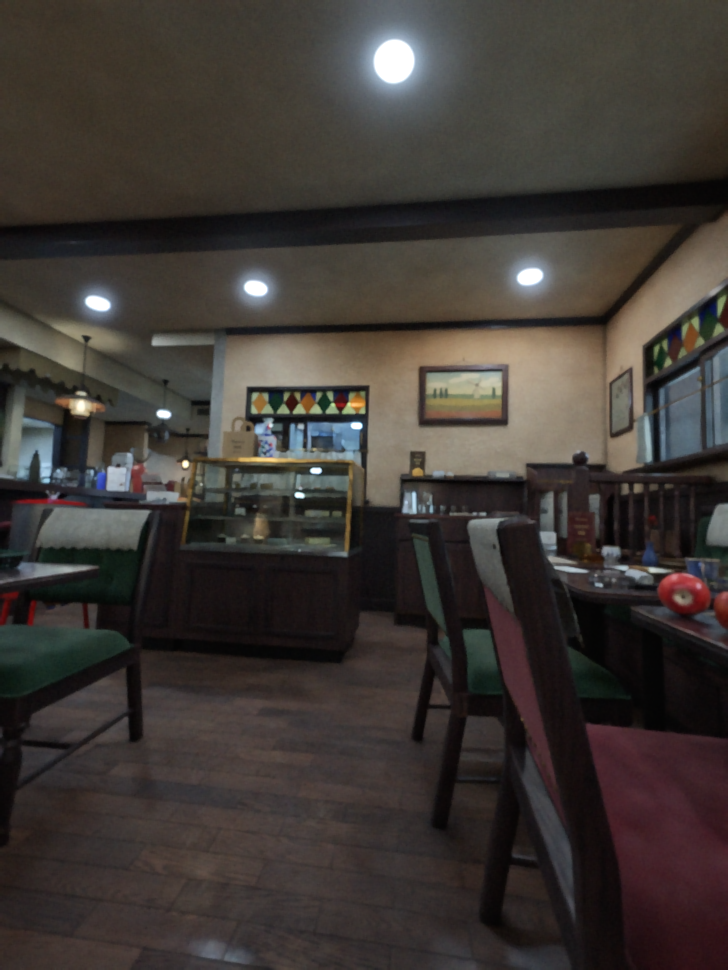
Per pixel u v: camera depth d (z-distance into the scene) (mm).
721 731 1399
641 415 2926
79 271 3258
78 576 1146
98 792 1225
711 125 1940
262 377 4072
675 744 785
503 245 2784
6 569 1100
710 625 727
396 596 3276
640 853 527
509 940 832
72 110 1964
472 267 3030
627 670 2018
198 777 1303
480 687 1152
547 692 472
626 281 3153
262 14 1566
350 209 2483
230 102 1893
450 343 3864
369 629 3105
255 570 2417
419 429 3838
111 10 1575
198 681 2044
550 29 1585
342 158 2158
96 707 1748
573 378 3700
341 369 3977
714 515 2123
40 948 794
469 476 3598
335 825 1118
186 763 1374
